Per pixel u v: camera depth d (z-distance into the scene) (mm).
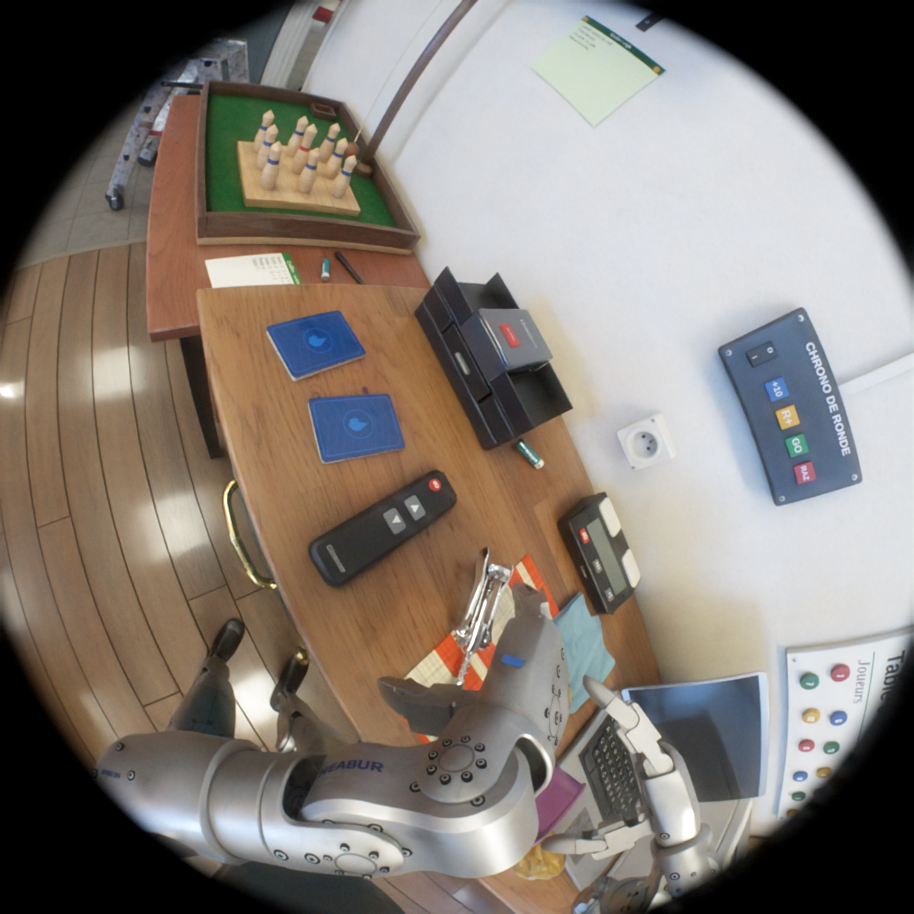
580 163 378
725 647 411
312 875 140
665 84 238
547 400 414
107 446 716
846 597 259
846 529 258
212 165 404
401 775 101
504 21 315
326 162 558
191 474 870
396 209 628
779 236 240
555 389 405
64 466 610
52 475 577
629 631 477
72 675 454
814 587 297
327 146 516
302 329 296
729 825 254
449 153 533
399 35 472
